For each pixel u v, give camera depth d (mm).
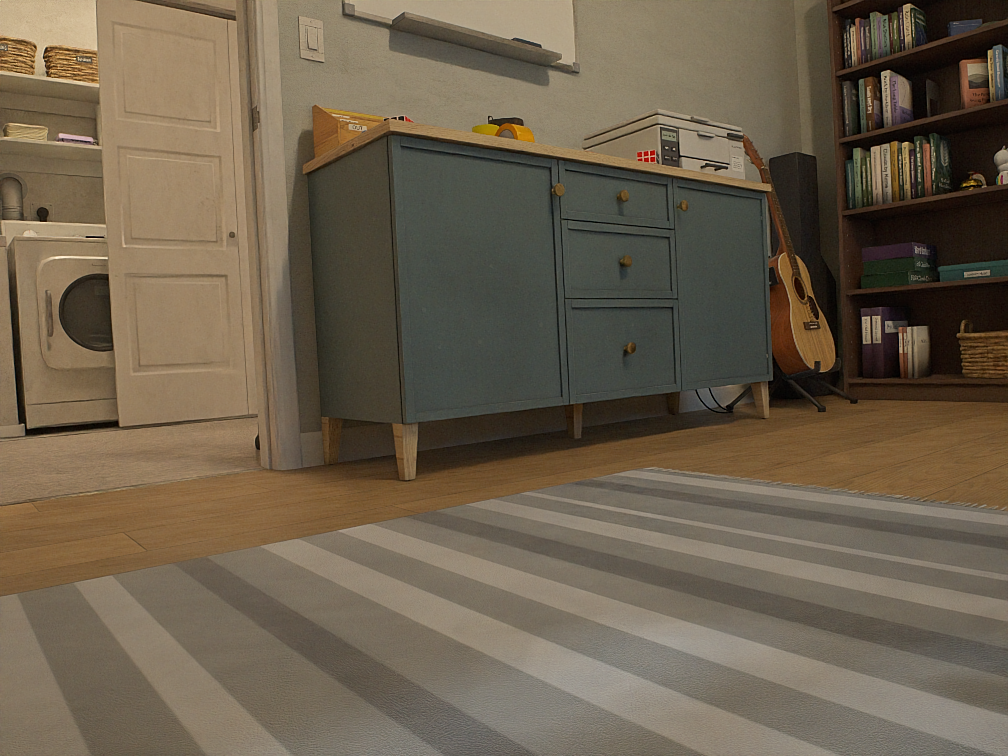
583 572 941
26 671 699
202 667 697
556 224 1966
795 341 2771
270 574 997
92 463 2293
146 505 1560
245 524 1337
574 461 1879
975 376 2792
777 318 2845
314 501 1524
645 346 2193
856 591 813
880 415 2518
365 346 1811
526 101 2505
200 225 3673
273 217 1952
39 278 3384
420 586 917
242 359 3803
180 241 3620
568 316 1993
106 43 3396
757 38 3351
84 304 4082
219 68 3722
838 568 897
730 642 698
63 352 3445
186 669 694
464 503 1433
